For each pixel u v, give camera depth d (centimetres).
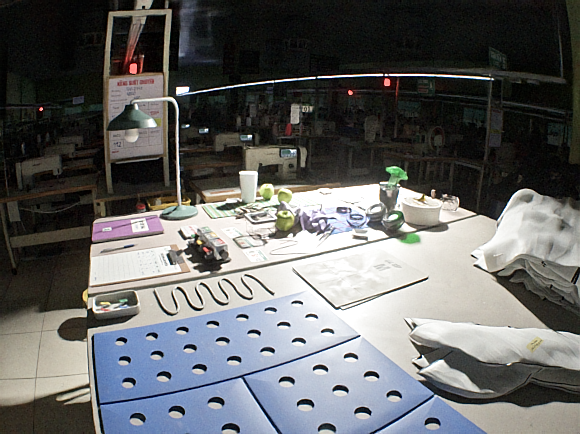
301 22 1148.6
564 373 48.9
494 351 57.8
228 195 237.2
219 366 63.2
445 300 88.4
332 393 57.1
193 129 468.1
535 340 57.5
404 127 739.5
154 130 237.3
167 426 46.4
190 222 143.9
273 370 63.1
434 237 134.3
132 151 233.5
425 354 66.4
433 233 138.7
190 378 58.9
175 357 64.3
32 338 167.7
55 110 2268.8
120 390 52.3
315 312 83.5
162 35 1281.0
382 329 77.3
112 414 46.1
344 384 59.3
